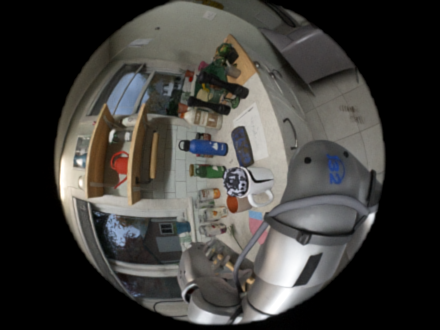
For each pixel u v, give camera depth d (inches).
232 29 21.65
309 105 31.58
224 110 21.67
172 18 11.32
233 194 10.80
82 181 9.26
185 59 37.19
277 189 11.83
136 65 26.50
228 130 22.64
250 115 16.67
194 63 40.81
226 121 23.54
